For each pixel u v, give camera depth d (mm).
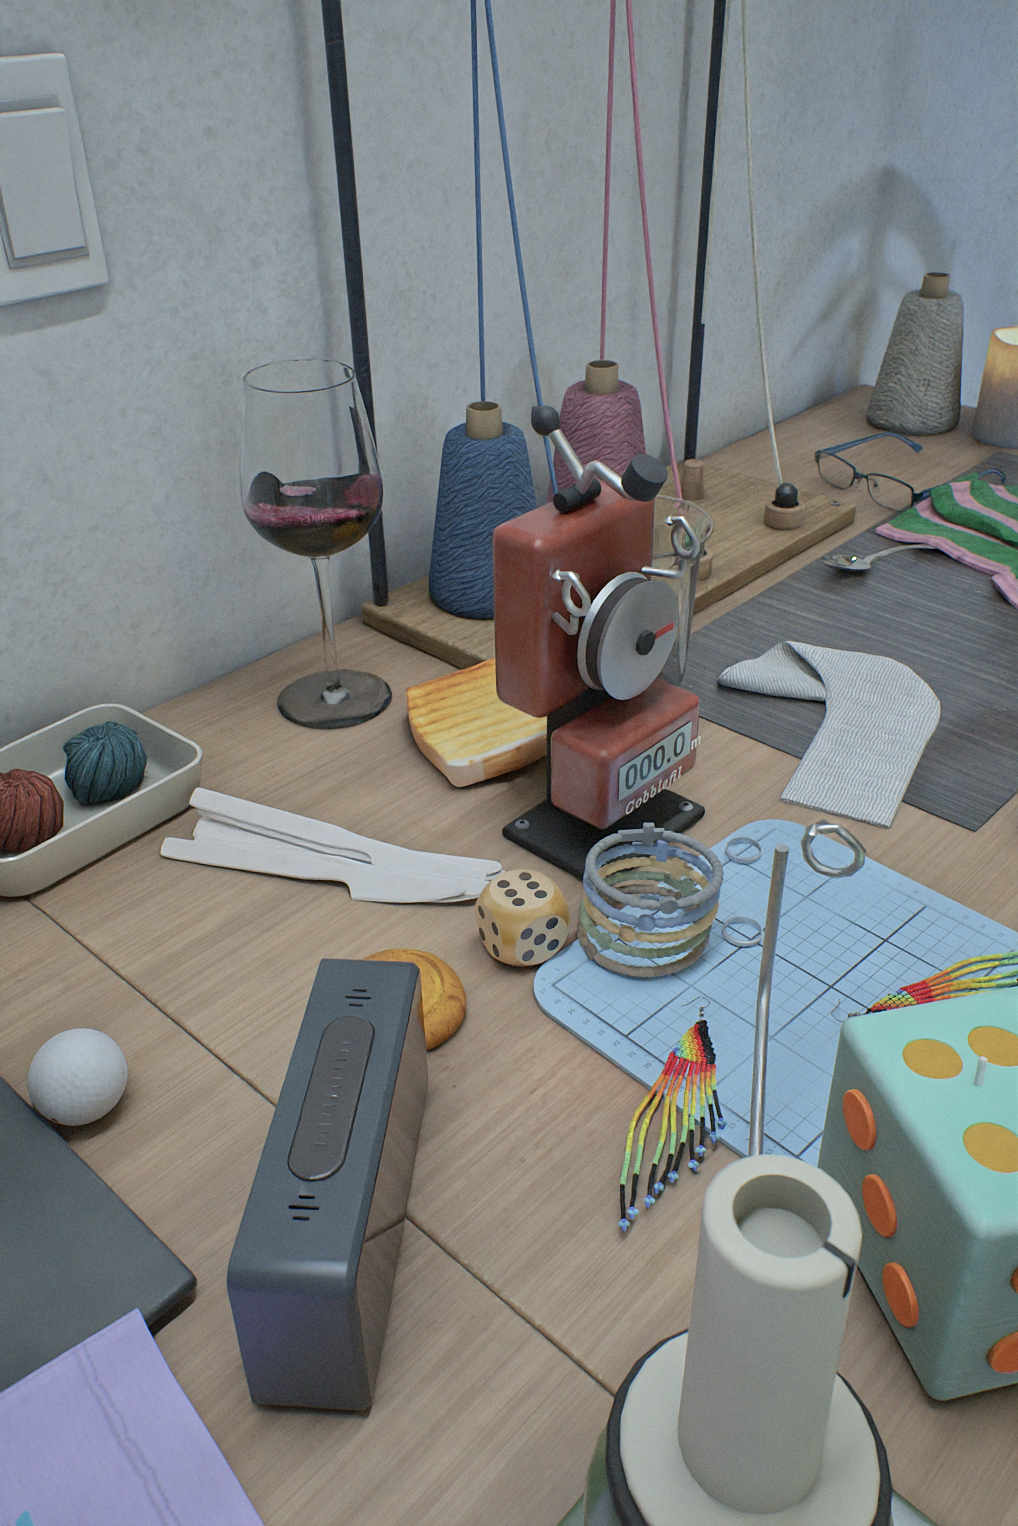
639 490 622
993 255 1619
